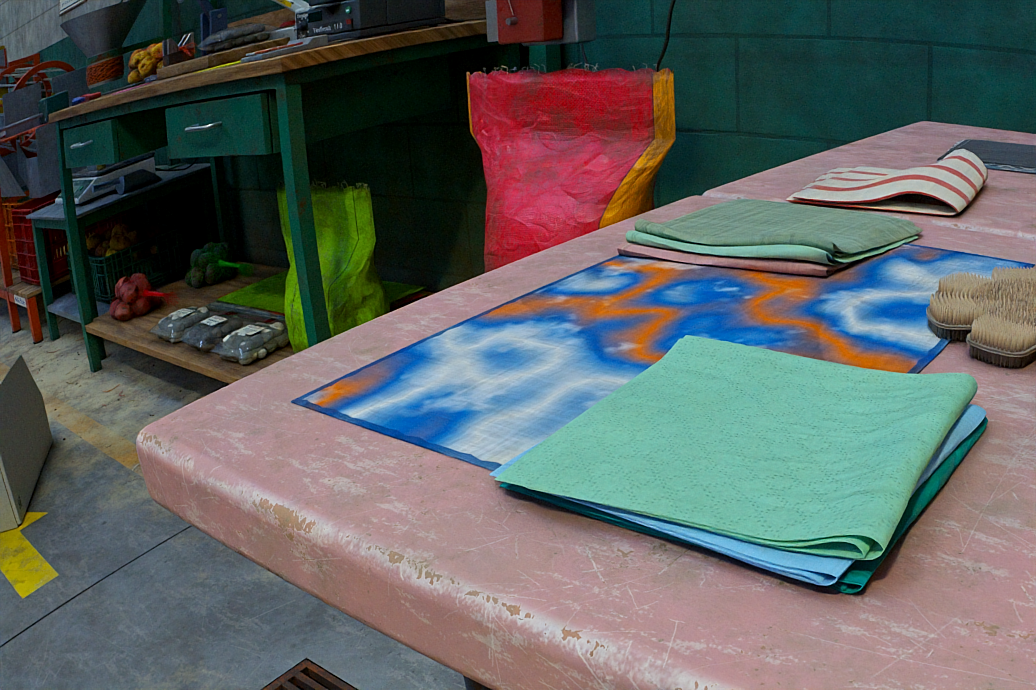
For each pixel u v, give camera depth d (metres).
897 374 0.433
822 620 0.306
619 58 1.979
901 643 0.294
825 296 0.584
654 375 0.448
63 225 2.534
